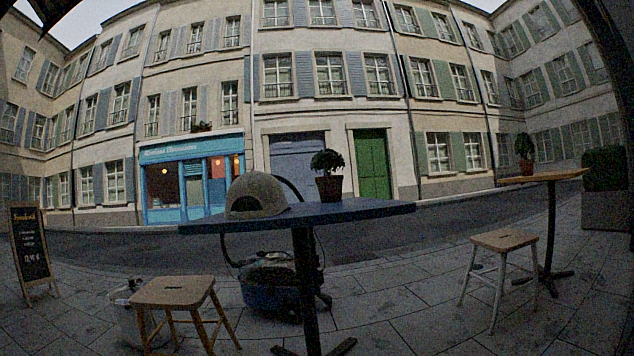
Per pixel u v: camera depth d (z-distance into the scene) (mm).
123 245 3437
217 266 2408
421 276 1656
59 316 607
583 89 4024
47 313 516
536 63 6528
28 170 3851
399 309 1229
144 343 566
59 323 534
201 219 585
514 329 682
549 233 951
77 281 1347
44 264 801
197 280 852
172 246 3504
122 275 1849
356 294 1534
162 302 613
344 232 3922
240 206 678
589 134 4337
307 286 754
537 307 736
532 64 6813
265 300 1253
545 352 390
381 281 1702
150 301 605
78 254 2340
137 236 4553
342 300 1466
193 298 673
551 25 4435
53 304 686
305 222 494
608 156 848
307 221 495
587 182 1250
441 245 2356
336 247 2963
